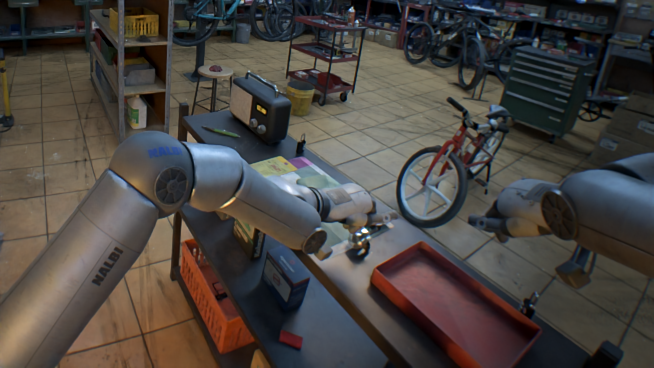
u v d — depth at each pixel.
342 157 2.512
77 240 0.299
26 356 0.247
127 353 1.125
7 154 2.426
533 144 2.545
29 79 3.967
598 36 3.409
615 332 0.960
